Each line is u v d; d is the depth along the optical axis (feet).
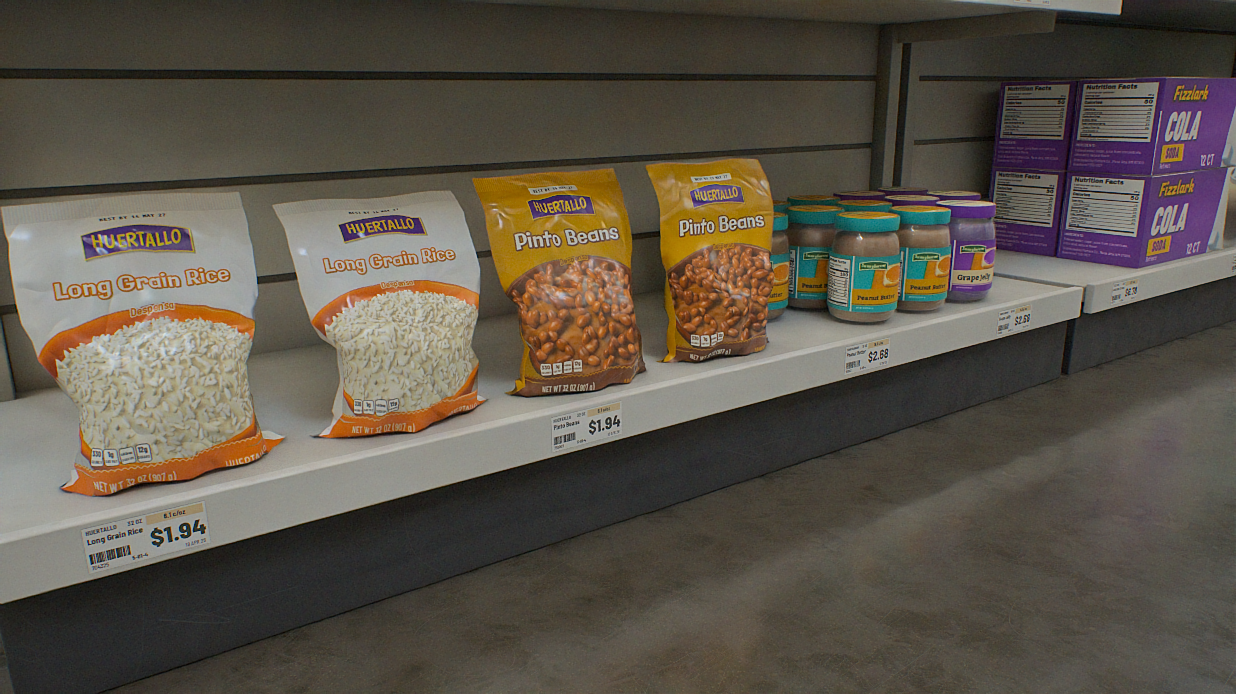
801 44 4.058
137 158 2.648
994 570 2.341
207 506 1.883
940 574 2.325
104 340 1.892
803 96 4.135
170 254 2.011
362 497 2.083
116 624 1.884
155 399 1.895
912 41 4.232
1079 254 4.438
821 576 2.323
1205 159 4.382
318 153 2.943
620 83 3.552
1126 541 2.484
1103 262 4.348
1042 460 3.044
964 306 3.516
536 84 3.342
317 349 3.020
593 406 2.414
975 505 2.715
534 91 3.343
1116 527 2.565
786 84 4.059
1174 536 2.509
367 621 2.148
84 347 1.867
